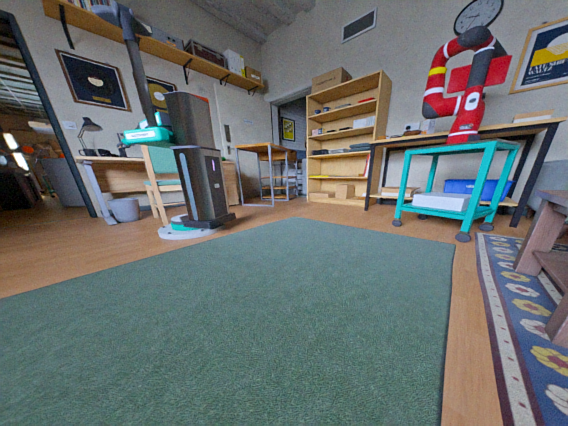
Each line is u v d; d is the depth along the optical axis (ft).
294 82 9.383
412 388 1.220
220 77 8.679
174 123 3.613
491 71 3.425
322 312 1.899
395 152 7.366
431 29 5.816
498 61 3.351
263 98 10.901
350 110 7.245
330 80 7.147
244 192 10.639
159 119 3.886
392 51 6.573
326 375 1.309
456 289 2.240
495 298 2.048
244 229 4.871
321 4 7.619
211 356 1.465
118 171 6.509
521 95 5.068
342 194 8.186
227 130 9.165
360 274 2.586
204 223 4.086
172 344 1.577
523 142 5.265
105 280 2.579
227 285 2.400
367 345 1.529
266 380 1.286
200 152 3.753
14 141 16.765
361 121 6.973
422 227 4.703
